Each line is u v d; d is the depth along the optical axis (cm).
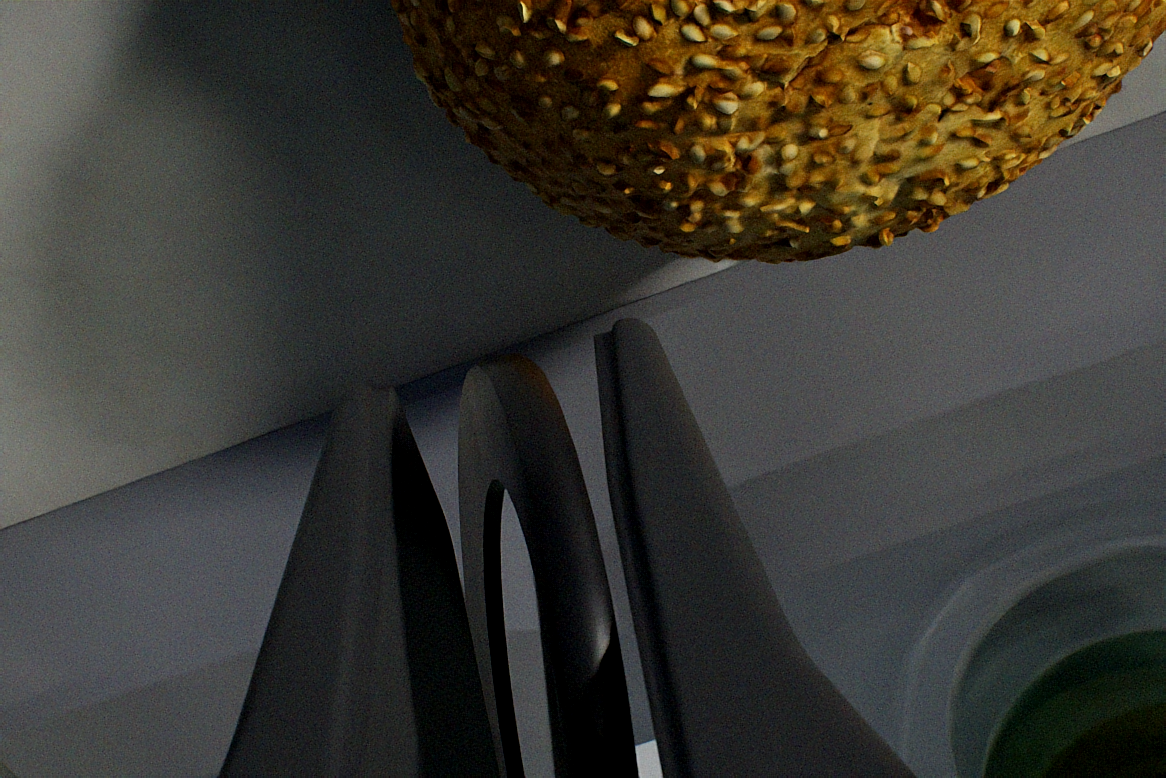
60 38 22.7
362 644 11.6
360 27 23.2
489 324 27.3
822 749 10.2
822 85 19.6
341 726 11.2
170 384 27.2
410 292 26.6
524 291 27.0
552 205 21.8
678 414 12.3
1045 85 20.3
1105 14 19.9
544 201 21.9
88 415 27.4
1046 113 20.6
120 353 26.6
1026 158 21.3
